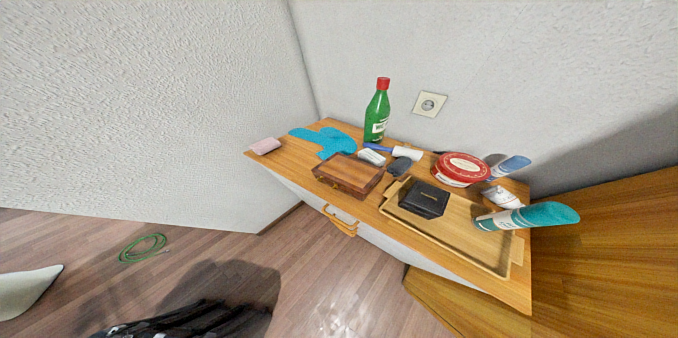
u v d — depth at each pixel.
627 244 0.257
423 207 0.309
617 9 0.198
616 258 0.256
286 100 0.568
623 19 0.201
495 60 0.292
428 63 0.350
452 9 0.268
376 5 0.315
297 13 0.409
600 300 0.240
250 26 0.373
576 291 0.269
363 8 0.330
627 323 0.208
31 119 0.248
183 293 0.803
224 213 0.681
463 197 0.383
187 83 0.353
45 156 0.277
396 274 0.914
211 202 0.596
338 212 0.526
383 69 0.413
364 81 0.471
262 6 0.367
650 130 0.264
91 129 0.295
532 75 0.283
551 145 0.356
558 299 0.281
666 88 0.225
